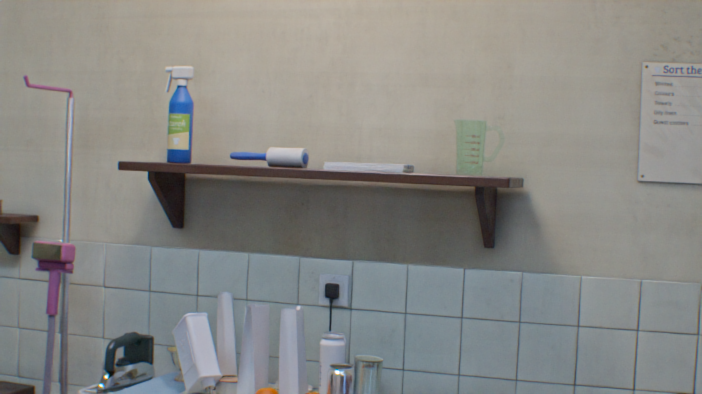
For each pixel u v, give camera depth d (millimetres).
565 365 2752
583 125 2731
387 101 2880
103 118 3132
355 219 2913
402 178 2625
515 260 2790
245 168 2744
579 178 2737
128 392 2706
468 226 2824
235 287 3015
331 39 2922
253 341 2632
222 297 2846
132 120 3104
